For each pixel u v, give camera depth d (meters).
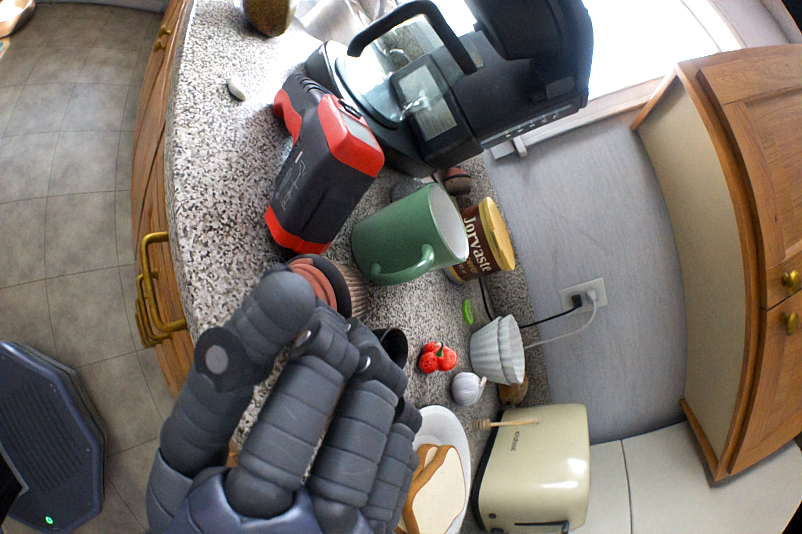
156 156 0.277
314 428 0.057
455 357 0.289
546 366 0.583
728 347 0.182
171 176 0.141
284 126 0.235
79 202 0.503
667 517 0.141
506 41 0.202
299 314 0.060
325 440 0.065
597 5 0.356
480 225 0.391
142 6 0.590
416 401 0.279
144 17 0.641
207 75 0.166
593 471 0.392
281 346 0.062
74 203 0.484
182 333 0.253
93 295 0.520
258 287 0.060
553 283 0.557
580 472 0.242
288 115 0.195
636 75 0.377
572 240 0.520
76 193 0.491
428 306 0.363
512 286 0.596
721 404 0.175
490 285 0.626
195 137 0.153
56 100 0.342
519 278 0.584
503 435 0.401
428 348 0.303
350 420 0.068
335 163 0.152
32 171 0.309
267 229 0.193
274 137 0.221
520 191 0.571
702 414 0.238
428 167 0.420
